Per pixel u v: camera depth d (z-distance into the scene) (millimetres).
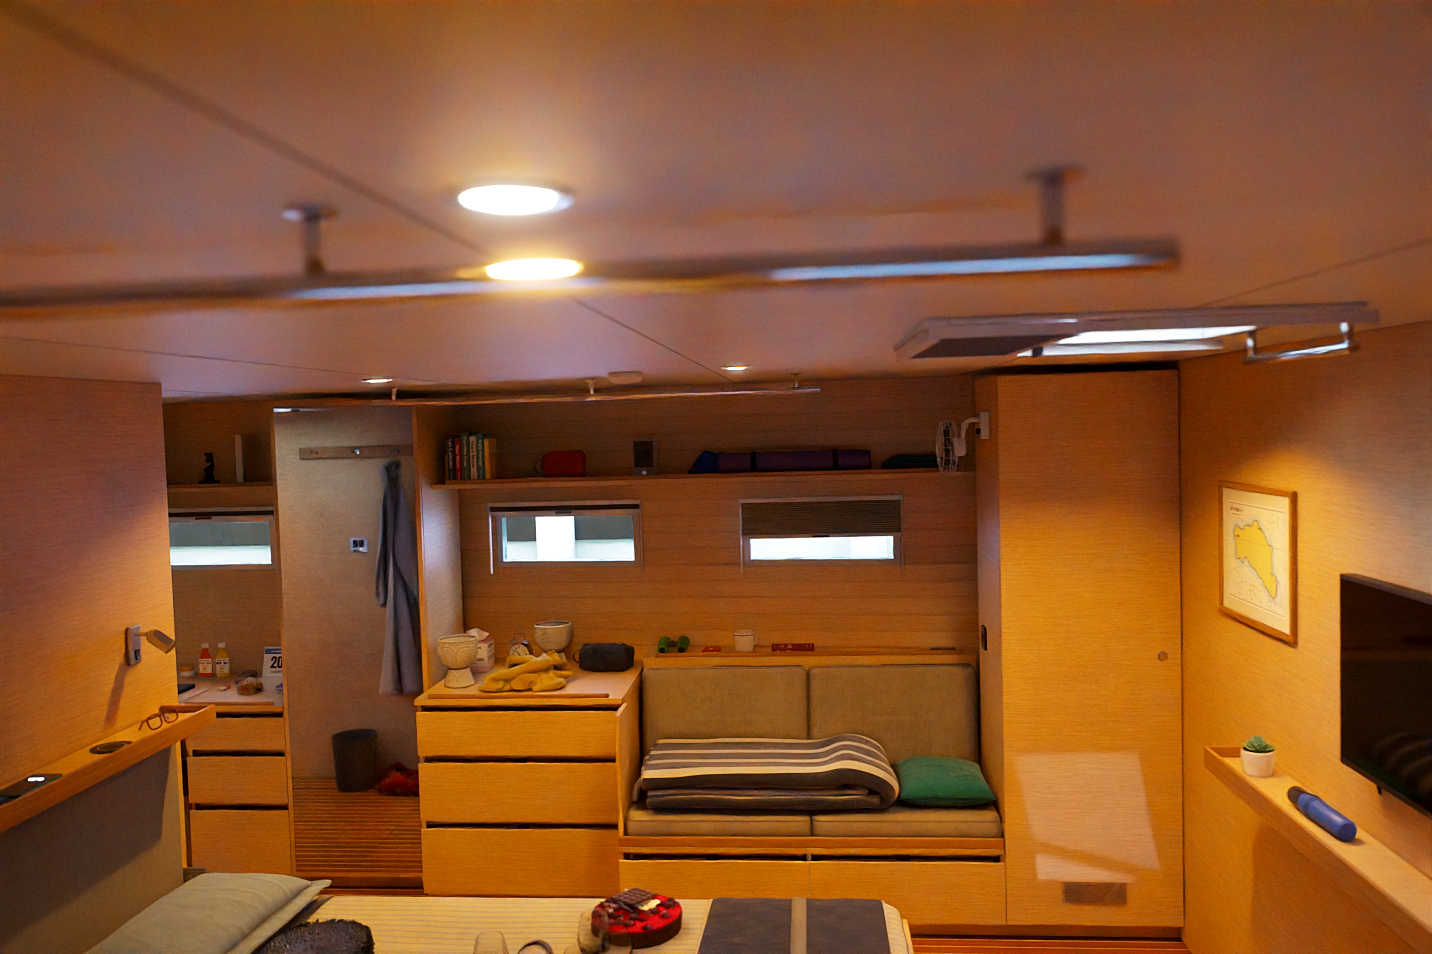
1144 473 3647
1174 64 509
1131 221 930
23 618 2553
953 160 688
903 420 4447
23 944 2477
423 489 4272
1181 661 3677
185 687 4612
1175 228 973
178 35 435
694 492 4615
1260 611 3002
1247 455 3082
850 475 4212
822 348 2481
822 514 4482
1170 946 3704
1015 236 991
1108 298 1564
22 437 2565
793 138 622
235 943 2587
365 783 4311
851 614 4521
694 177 714
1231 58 503
